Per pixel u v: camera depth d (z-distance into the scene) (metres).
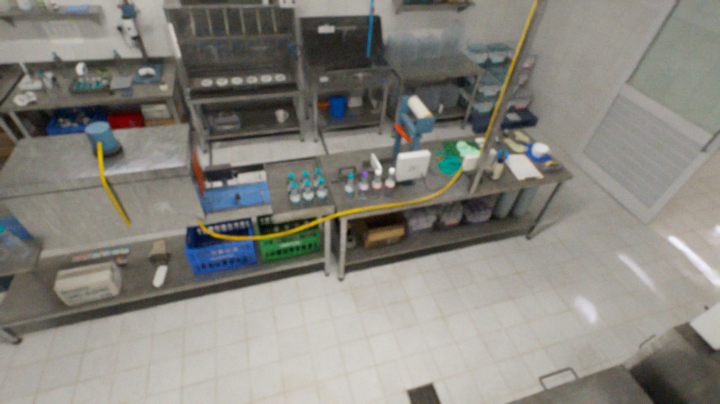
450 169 2.827
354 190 2.433
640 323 2.880
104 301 2.440
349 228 2.958
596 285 3.112
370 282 2.980
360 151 2.924
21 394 2.246
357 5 3.962
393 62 4.194
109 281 2.358
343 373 2.453
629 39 3.585
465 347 2.640
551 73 4.551
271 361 2.478
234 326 2.637
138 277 2.586
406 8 4.141
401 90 4.055
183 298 2.769
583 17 4.019
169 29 3.294
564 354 2.654
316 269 3.035
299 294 2.857
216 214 2.354
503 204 3.178
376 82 3.985
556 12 4.344
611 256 3.357
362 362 2.513
